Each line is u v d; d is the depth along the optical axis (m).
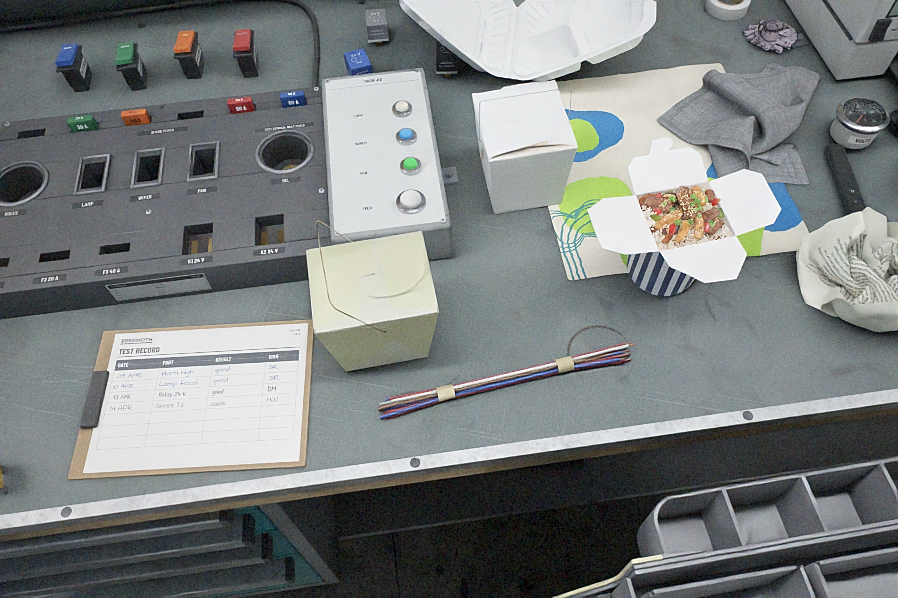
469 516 1.334
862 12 0.829
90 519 0.637
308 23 0.998
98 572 0.851
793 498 0.583
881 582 0.510
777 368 0.689
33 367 0.714
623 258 0.763
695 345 0.705
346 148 0.785
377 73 0.851
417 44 0.967
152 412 0.680
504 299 0.741
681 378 0.686
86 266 0.723
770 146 0.817
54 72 0.957
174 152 0.806
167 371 0.703
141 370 0.704
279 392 0.687
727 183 0.684
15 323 0.743
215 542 0.783
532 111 0.737
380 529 1.325
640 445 0.675
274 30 0.992
